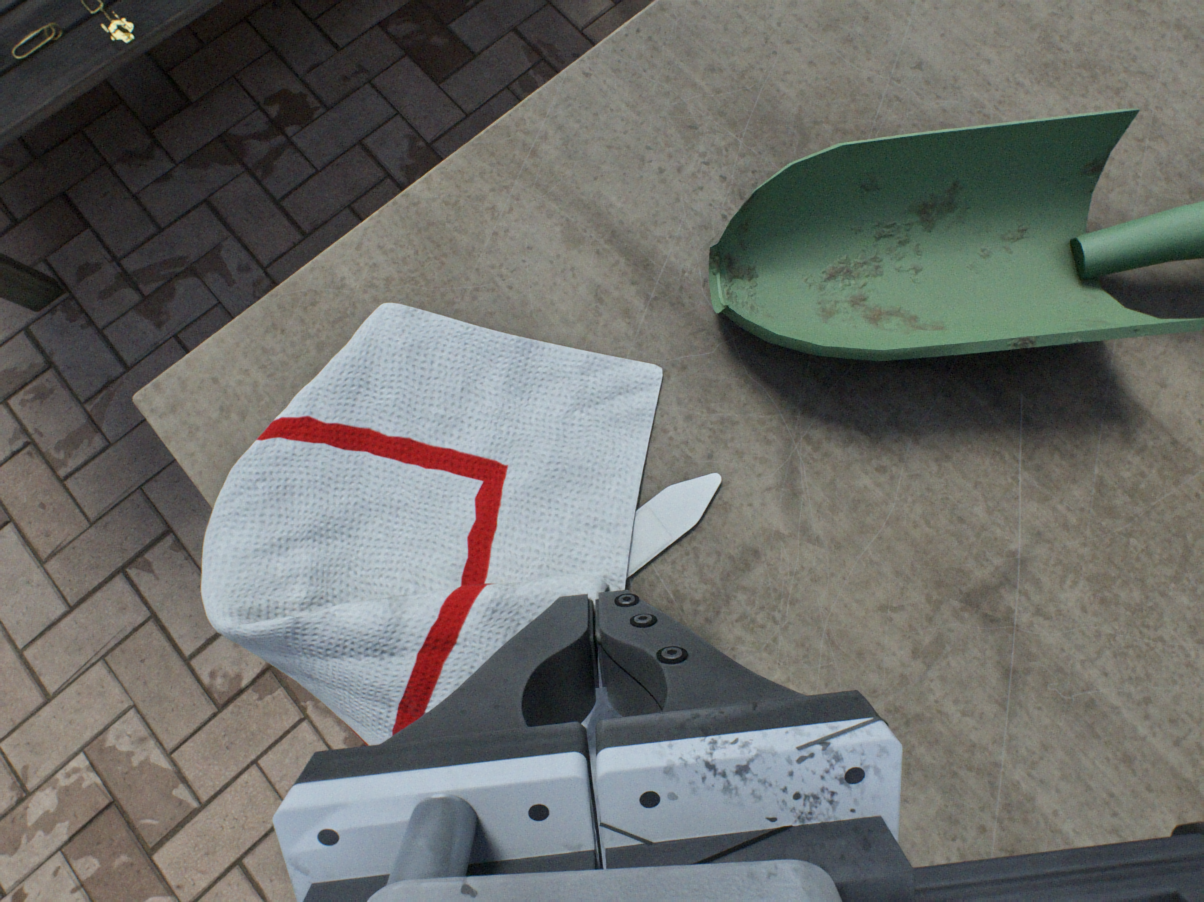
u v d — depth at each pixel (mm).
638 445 185
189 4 907
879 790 73
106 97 1157
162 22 900
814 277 192
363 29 1186
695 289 196
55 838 886
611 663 125
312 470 179
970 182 183
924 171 180
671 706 95
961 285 189
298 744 910
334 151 1126
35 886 873
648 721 79
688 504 180
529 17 1189
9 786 901
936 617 174
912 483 182
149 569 967
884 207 187
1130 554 177
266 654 163
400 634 151
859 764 72
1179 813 163
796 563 178
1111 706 168
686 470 184
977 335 170
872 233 191
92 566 969
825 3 220
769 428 186
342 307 196
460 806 69
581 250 200
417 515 180
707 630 174
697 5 220
